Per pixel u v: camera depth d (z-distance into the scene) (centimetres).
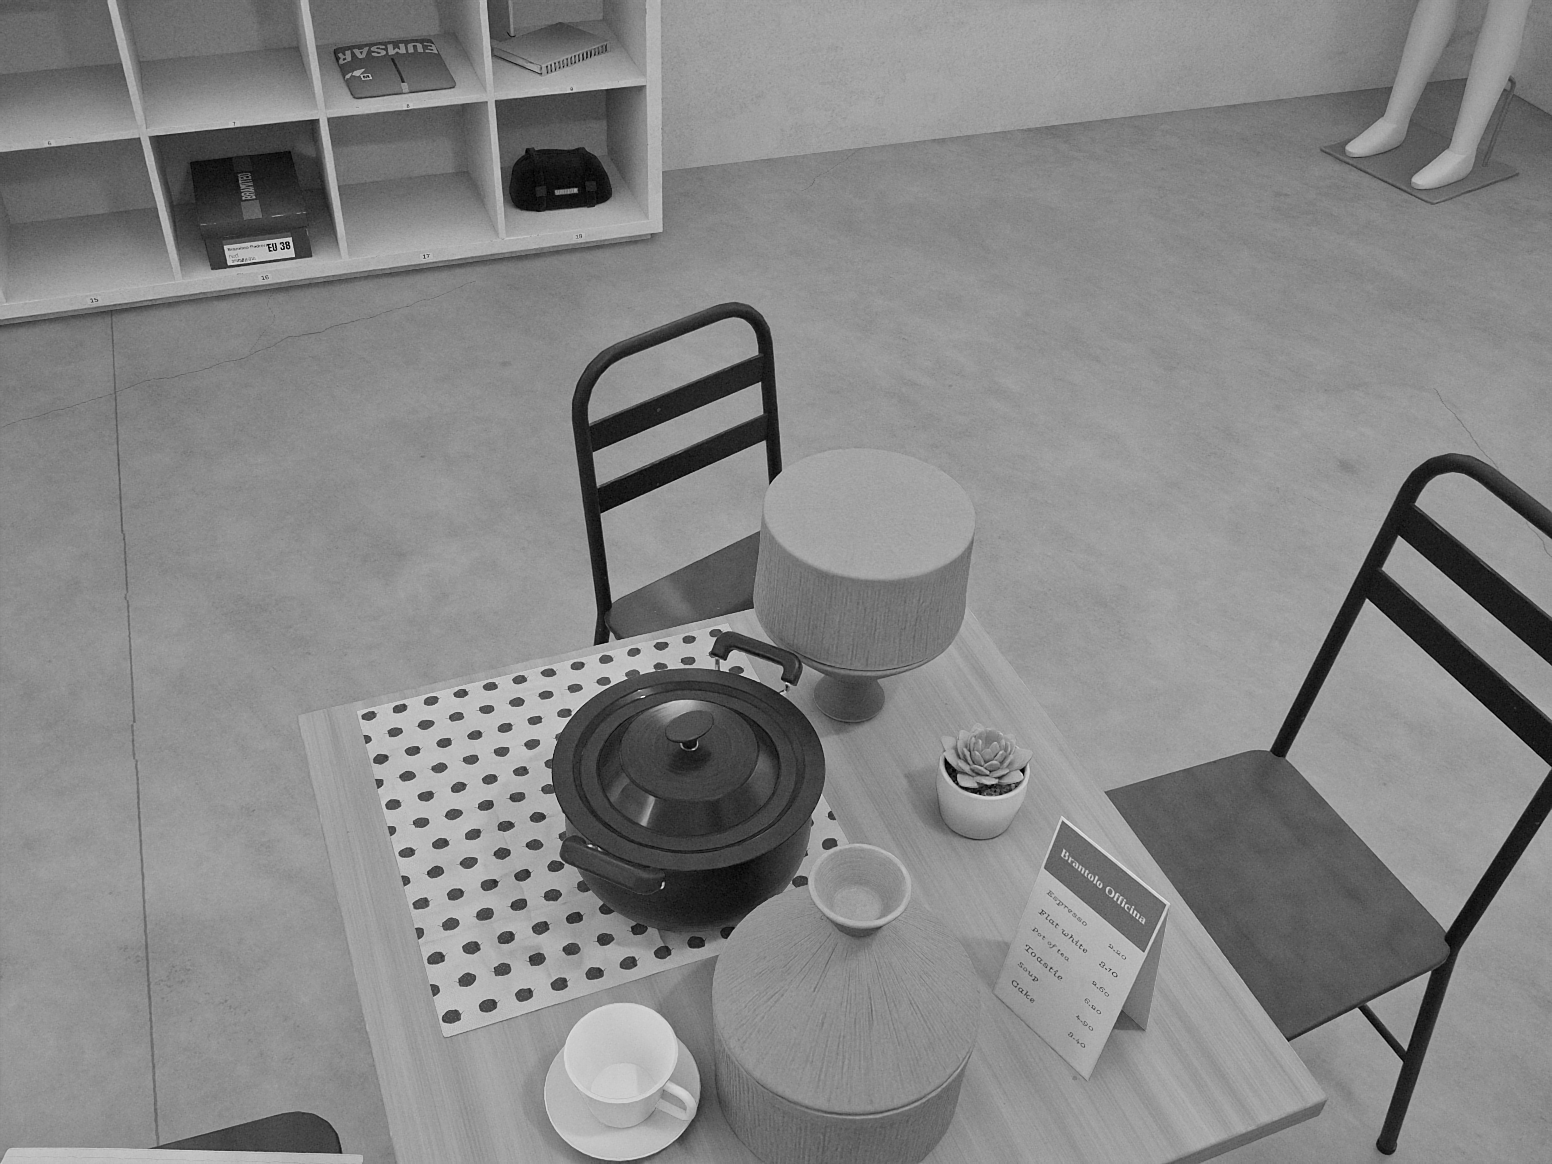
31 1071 195.9
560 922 128.0
